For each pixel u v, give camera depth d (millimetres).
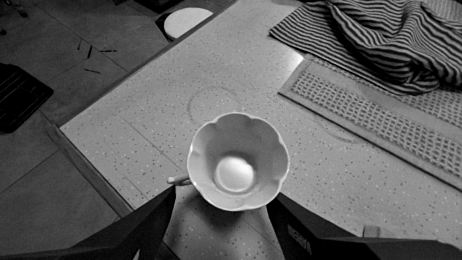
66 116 177
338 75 204
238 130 123
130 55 1287
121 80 201
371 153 161
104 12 1549
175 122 175
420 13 209
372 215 137
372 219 135
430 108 182
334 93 191
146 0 1509
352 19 228
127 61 1257
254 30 248
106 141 164
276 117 179
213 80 202
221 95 192
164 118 177
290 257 83
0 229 756
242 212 137
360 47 203
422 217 136
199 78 203
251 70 210
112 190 144
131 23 1475
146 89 195
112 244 60
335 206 139
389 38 226
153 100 188
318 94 190
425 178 151
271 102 188
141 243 74
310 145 164
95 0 1641
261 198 93
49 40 1359
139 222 73
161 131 170
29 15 1515
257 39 239
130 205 139
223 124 116
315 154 160
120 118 176
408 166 156
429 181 150
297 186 147
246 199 97
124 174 150
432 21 211
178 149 161
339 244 53
